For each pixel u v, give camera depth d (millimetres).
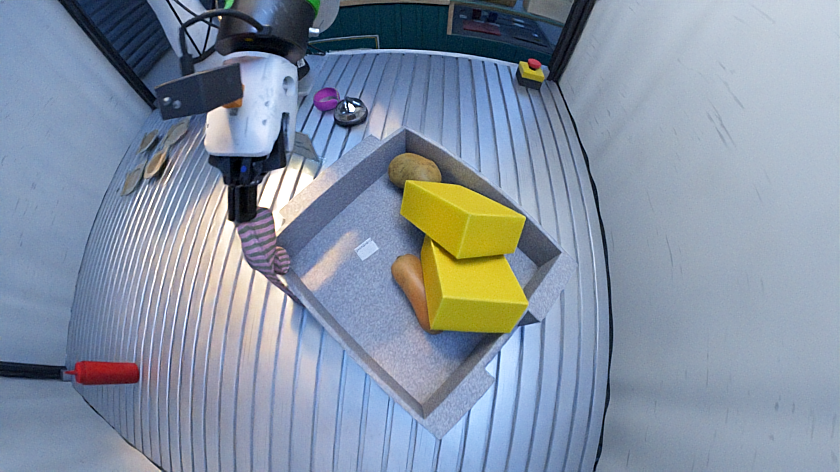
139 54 715
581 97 490
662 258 288
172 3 186
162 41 835
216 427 371
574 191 486
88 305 444
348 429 378
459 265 311
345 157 394
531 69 536
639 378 301
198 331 430
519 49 890
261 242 268
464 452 364
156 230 492
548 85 596
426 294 338
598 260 443
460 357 387
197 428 368
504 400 384
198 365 404
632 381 316
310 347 415
